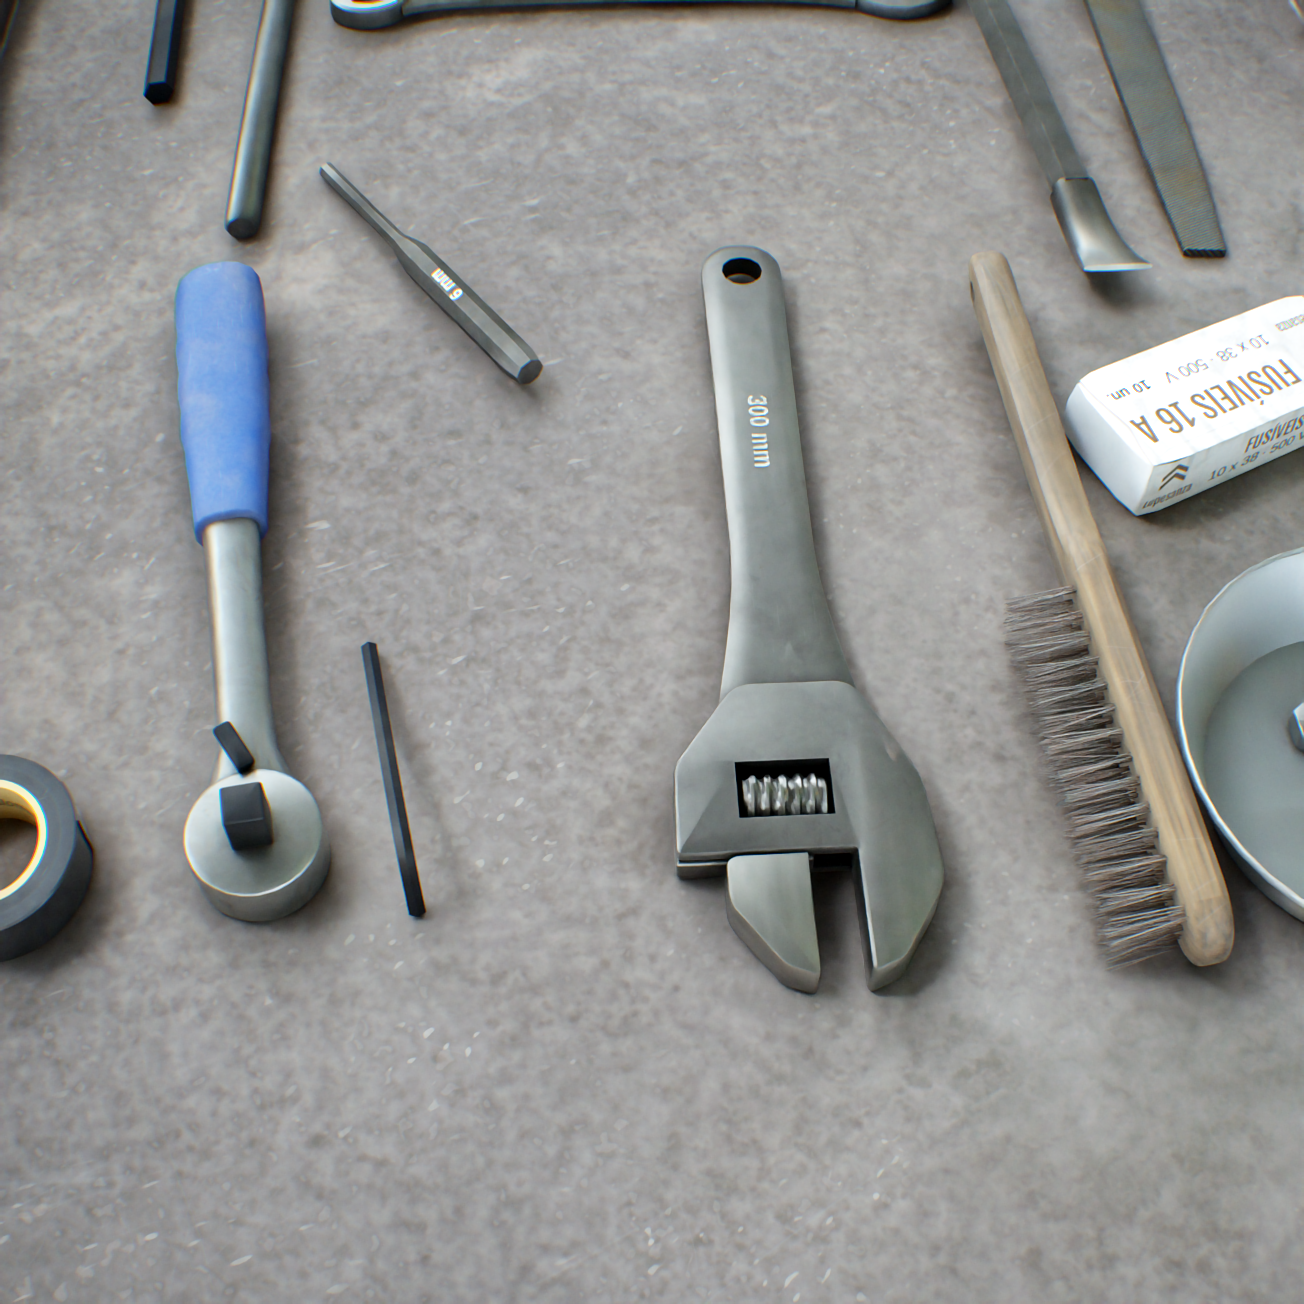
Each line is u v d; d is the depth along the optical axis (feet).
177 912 1.697
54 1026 1.623
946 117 2.399
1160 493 2.011
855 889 1.753
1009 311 2.060
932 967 1.727
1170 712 1.901
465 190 2.256
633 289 2.175
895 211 2.284
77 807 1.704
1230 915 1.665
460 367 2.089
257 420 1.936
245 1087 1.610
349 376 2.072
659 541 1.971
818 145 2.345
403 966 1.687
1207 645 1.850
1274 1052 1.702
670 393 2.087
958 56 2.479
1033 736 1.873
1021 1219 1.600
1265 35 2.584
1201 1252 1.592
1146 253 2.280
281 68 2.344
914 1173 1.617
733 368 2.062
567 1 2.469
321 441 2.017
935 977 1.722
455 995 1.676
